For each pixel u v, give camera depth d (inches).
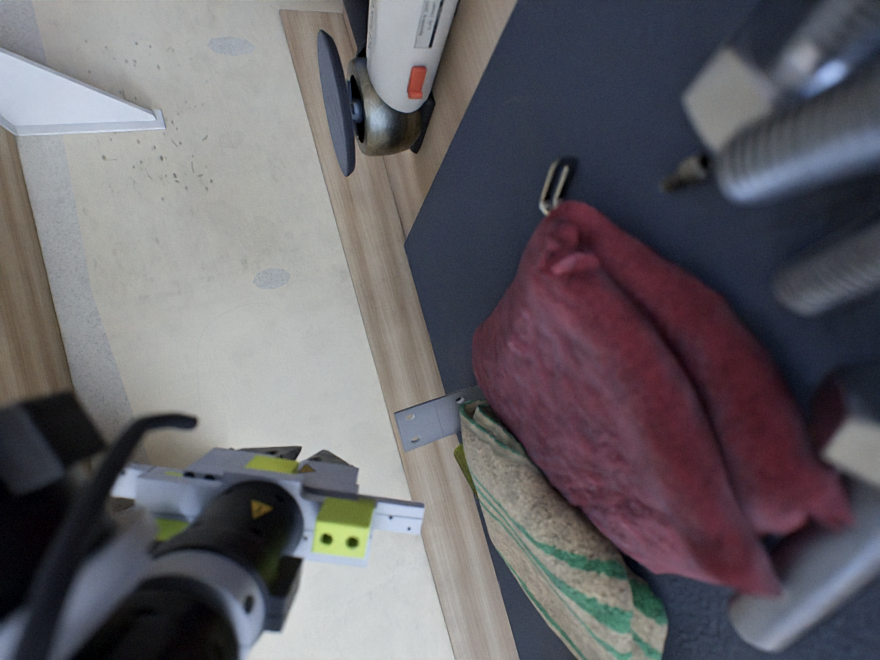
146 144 18.54
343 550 6.61
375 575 19.33
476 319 13.19
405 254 21.43
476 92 9.27
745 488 3.78
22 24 17.50
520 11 7.02
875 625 4.13
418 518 8.31
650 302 5.02
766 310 4.36
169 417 4.49
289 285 19.86
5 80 14.69
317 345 19.92
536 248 5.80
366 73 11.63
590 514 7.86
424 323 21.25
